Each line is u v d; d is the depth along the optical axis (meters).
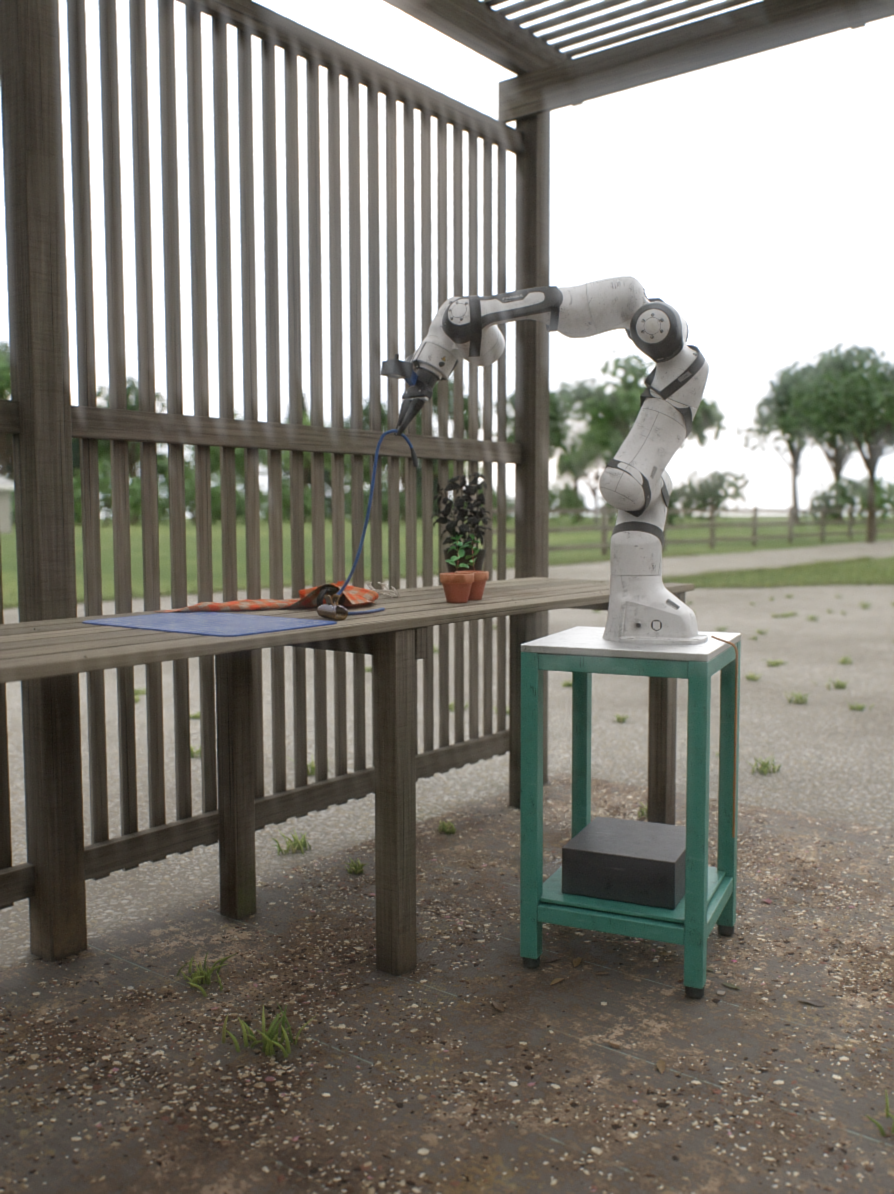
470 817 3.453
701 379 2.223
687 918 2.148
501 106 3.706
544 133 3.691
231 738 2.556
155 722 2.645
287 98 2.889
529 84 3.631
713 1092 1.811
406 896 2.279
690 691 2.112
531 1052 1.948
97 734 2.517
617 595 2.309
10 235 2.269
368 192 3.163
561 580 3.471
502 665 3.798
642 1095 1.803
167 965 2.330
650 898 2.242
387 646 2.229
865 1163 1.612
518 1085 1.836
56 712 2.329
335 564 3.115
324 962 2.342
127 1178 1.583
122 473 2.538
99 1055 1.943
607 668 2.181
